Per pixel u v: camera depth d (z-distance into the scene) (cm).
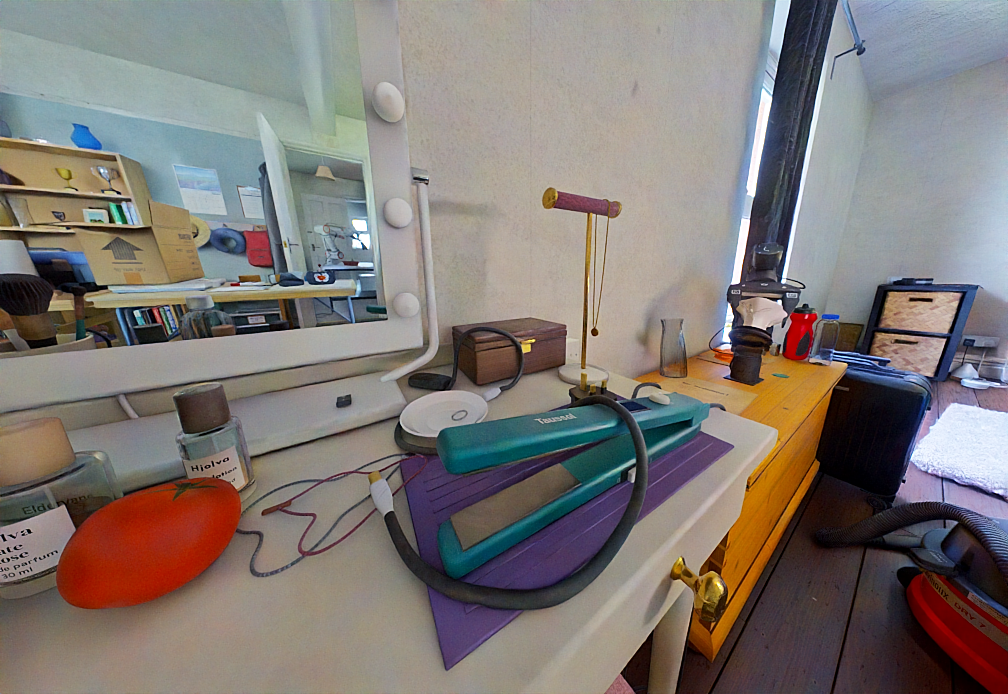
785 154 104.4
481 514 16.5
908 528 90.4
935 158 216.6
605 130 69.6
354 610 13.6
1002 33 170.9
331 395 34.5
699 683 57.5
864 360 103.0
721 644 57.2
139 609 13.9
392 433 29.2
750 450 24.9
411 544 16.9
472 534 15.2
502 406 34.7
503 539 15.5
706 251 111.8
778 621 67.4
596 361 83.9
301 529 18.1
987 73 195.8
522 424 16.7
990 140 197.8
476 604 13.2
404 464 23.8
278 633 12.8
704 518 19.1
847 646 62.5
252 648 12.3
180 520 13.9
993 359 206.3
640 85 73.9
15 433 14.1
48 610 13.9
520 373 42.1
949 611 57.9
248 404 32.6
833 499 102.6
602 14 62.9
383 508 18.1
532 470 22.7
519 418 17.5
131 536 12.8
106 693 11.0
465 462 13.2
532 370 45.3
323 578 15.1
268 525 18.5
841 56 166.0
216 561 16.2
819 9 96.9
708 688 56.8
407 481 21.4
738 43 97.9
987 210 201.8
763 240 112.2
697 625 57.4
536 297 66.5
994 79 194.0
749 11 98.3
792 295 66.0
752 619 67.9
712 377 87.8
